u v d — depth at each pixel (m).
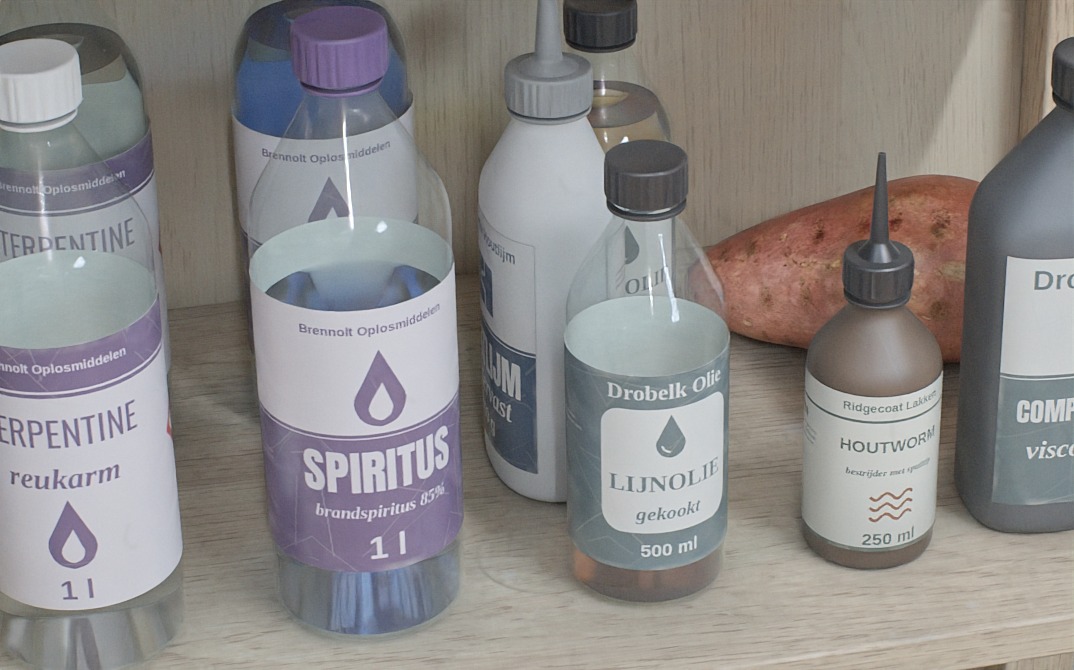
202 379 1.368
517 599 1.195
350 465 1.126
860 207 1.336
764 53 1.437
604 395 1.142
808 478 1.206
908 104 1.468
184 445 1.313
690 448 1.152
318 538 1.146
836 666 1.159
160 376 1.119
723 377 1.154
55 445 1.094
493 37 1.403
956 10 1.448
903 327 1.170
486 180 1.228
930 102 1.470
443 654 1.161
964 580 1.199
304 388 1.115
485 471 1.287
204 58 1.376
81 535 1.114
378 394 1.113
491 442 1.273
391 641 1.170
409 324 1.105
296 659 1.160
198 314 1.427
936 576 1.202
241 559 1.227
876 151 1.477
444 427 1.142
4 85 1.050
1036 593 1.188
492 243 1.220
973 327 1.203
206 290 1.434
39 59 1.061
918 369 1.168
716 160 1.460
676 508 1.162
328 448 1.124
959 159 1.489
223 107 1.390
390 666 1.154
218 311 1.429
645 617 1.181
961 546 1.222
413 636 1.173
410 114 1.264
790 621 1.175
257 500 1.269
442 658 1.158
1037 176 1.161
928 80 1.464
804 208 1.362
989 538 1.227
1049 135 1.165
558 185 1.199
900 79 1.460
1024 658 1.178
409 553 1.151
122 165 1.230
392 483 1.133
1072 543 1.221
